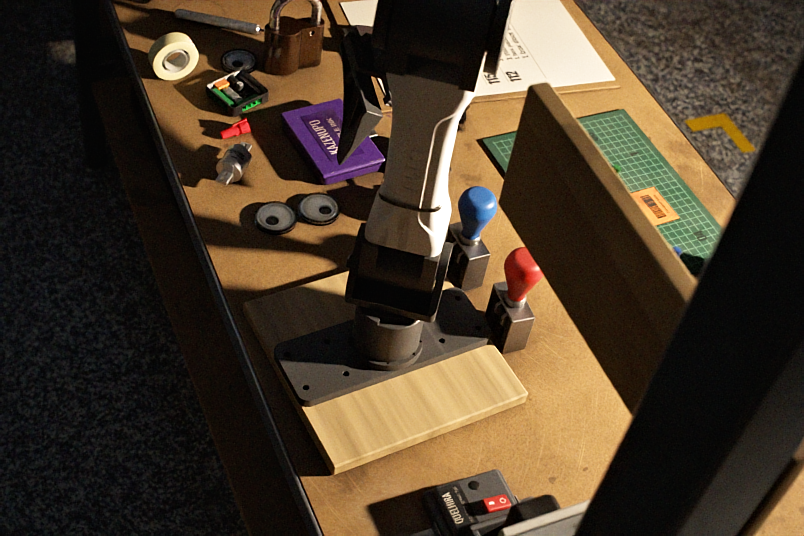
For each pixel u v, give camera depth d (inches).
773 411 19.07
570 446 40.95
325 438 39.11
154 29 54.08
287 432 39.78
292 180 48.28
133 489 70.35
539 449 40.69
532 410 41.83
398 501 38.50
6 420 72.34
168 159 48.20
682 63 108.94
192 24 54.70
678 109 103.88
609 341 27.44
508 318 42.38
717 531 22.87
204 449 73.09
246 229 46.03
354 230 46.79
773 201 16.95
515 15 58.34
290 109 51.35
